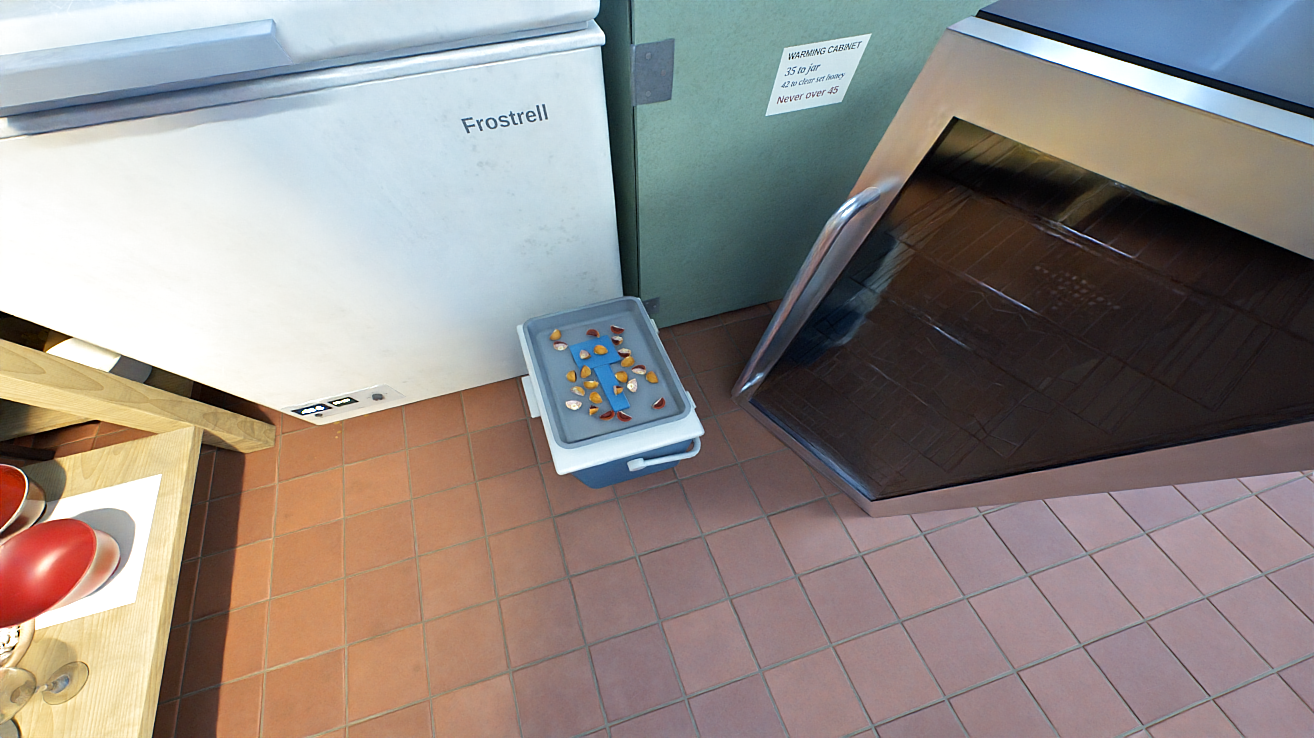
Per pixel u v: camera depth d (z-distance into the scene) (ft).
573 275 2.460
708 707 2.465
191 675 2.593
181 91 1.229
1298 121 0.750
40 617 2.202
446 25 1.224
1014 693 2.469
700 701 2.479
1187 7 0.972
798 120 2.035
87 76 1.042
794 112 1.986
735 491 3.094
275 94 1.269
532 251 2.185
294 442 3.358
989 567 2.808
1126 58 0.877
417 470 3.222
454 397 3.534
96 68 1.033
